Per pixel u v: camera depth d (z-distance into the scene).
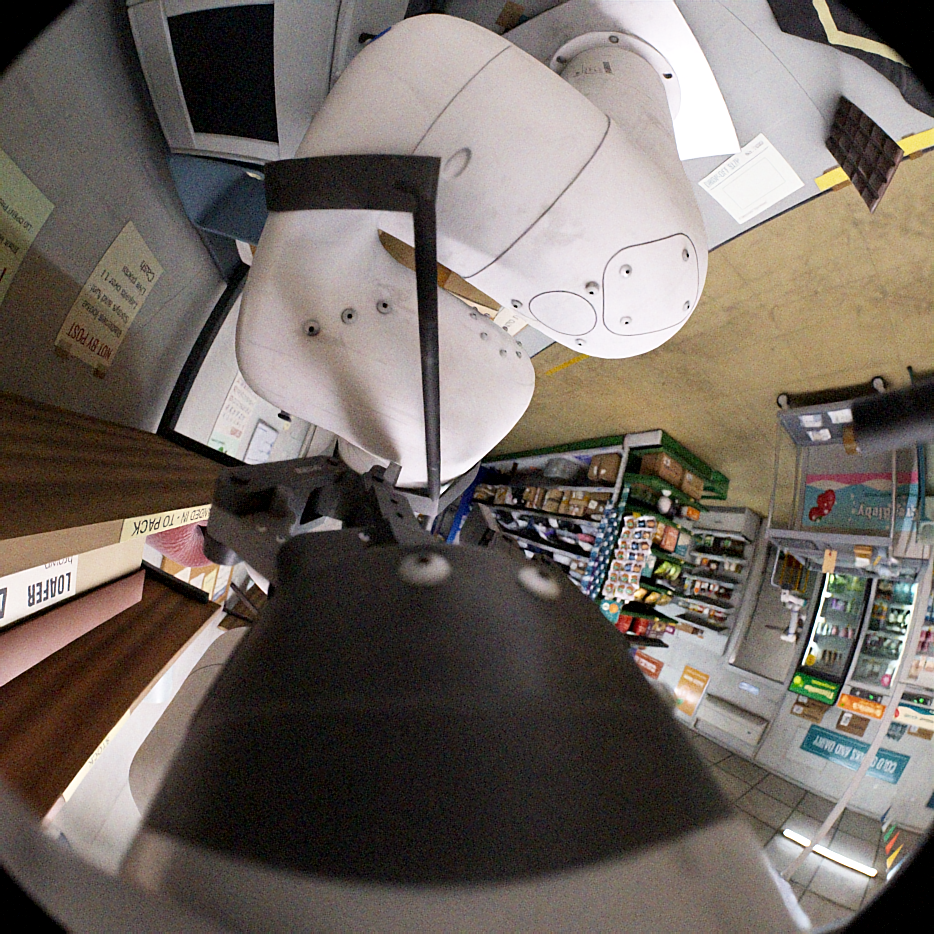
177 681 0.973
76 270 0.208
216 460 0.591
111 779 0.357
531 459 4.692
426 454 0.161
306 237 0.089
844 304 0.690
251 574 0.239
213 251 0.477
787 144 0.117
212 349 0.720
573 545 3.478
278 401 0.142
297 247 0.090
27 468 0.089
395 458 0.175
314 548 0.071
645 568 2.591
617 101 0.091
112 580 0.189
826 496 1.316
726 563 3.555
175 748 0.067
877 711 0.849
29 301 0.149
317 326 0.116
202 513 0.253
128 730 0.527
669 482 2.687
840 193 0.354
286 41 0.082
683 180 0.093
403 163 0.067
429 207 0.077
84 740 0.128
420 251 0.086
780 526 3.490
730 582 3.638
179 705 0.094
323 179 0.071
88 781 0.252
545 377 2.637
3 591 0.063
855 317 0.688
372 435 0.157
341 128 0.061
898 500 0.804
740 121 0.130
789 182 0.152
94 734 0.145
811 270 0.696
